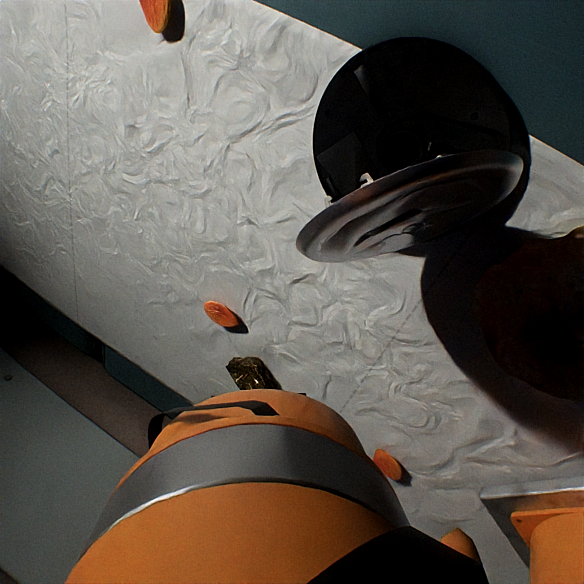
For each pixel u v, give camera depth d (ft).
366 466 0.297
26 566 1.565
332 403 1.473
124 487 0.275
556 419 1.094
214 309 1.458
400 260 1.061
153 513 0.217
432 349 1.159
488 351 1.084
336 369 1.374
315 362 1.403
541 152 0.801
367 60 0.832
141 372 1.985
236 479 0.232
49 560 1.596
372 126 0.895
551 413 1.092
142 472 0.276
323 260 0.870
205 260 1.388
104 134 1.299
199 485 0.231
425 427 1.327
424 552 0.194
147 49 1.073
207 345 1.633
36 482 1.775
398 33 0.808
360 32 0.837
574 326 0.940
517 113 0.787
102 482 1.875
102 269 1.685
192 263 1.424
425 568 0.179
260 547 0.183
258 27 0.921
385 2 0.788
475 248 0.960
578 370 0.980
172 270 1.491
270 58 0.946
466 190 0.674
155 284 1.579
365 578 0.166
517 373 1.041
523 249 0.880
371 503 0.247
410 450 1.414
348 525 0.212
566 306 0.926
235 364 1.534
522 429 1.161
